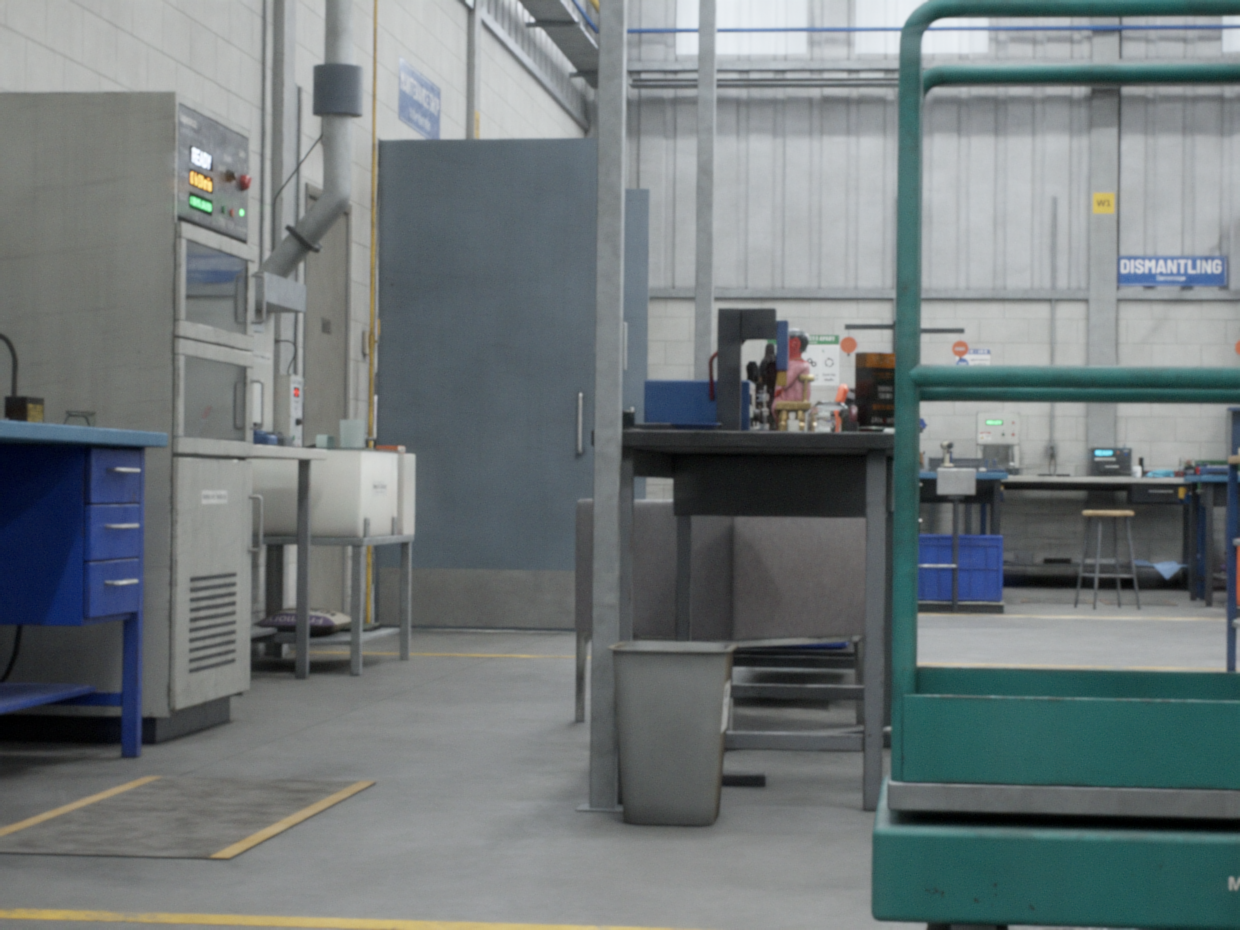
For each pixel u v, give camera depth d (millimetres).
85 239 8143
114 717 8141
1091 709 3813
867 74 23164
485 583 14664
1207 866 3765
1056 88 22988
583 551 9068
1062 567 22947
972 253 23053
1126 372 3818
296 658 10930
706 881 5414
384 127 14943
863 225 23156
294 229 11572
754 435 6626
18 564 7291
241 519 8857
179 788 6912
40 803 6597
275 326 12416
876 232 23144
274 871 5483
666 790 6293
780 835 6152
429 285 14731
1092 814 3814
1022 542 22985
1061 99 22982
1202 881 3765
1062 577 22946
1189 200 22884
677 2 23466
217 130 8586
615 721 6590
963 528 23040
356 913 4956
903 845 3811
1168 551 22851
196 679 8336
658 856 5775
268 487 11229
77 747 8004
